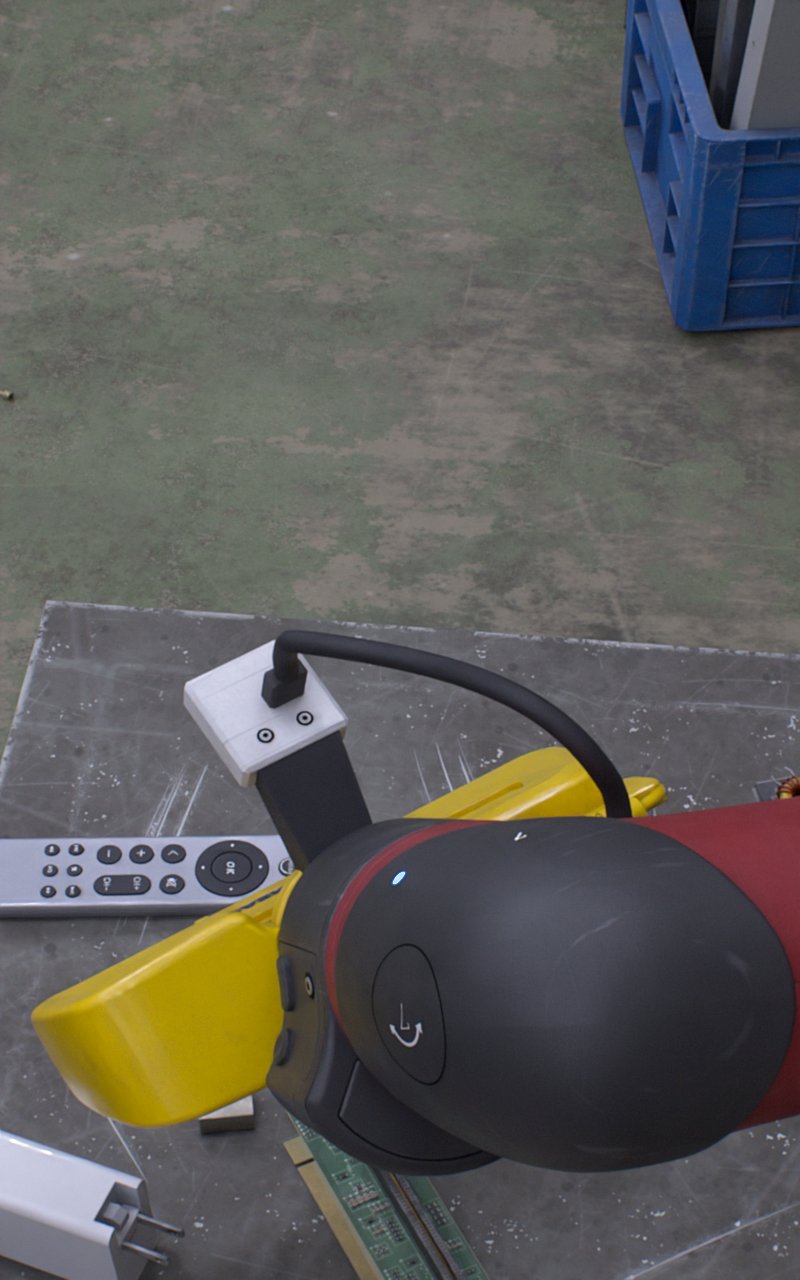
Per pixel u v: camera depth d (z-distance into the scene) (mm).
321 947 673
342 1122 675
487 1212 944
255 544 2346
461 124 2770
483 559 2330
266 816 1070
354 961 627
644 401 2470
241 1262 931
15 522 2368
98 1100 757
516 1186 952
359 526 2360
